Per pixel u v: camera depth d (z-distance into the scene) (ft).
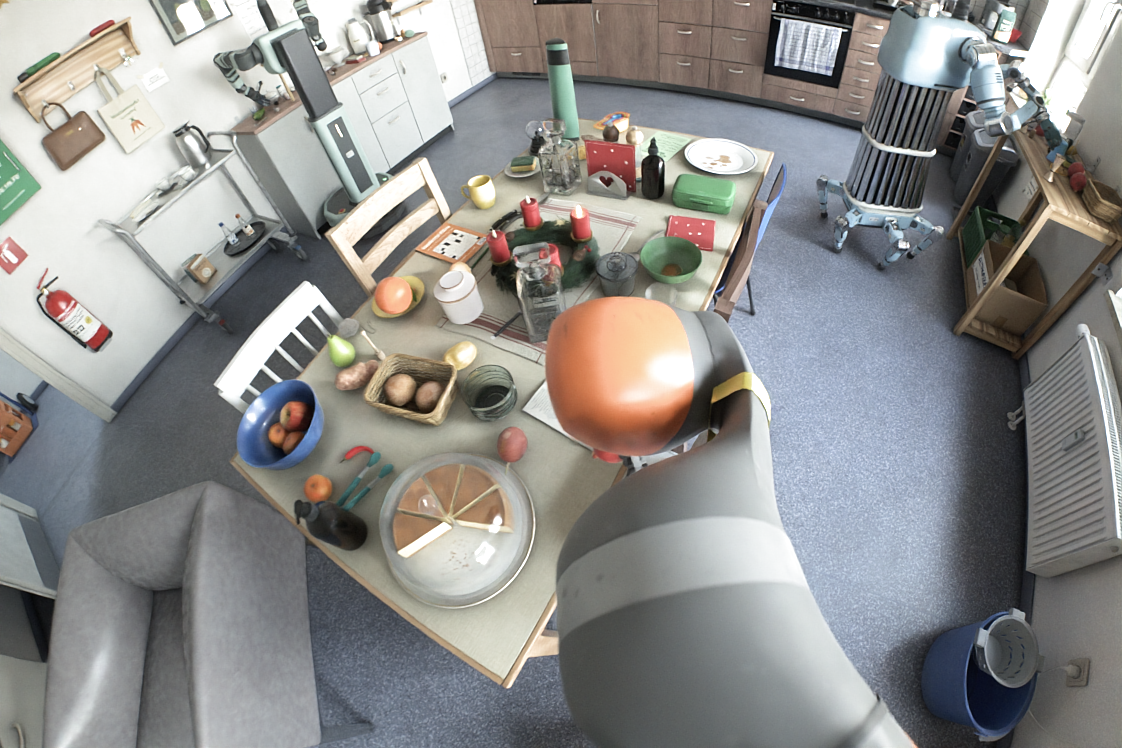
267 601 3.196
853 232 7.323
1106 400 3.053
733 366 1.031
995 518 4.233
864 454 5.002
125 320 6.690
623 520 0.658
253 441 2.981
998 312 5.253
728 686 0.454
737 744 0.415
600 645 0.549
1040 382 4.263
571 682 0.573
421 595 2.398
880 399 5.392
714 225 3.964
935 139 5.130
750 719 0.426
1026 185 6.032
